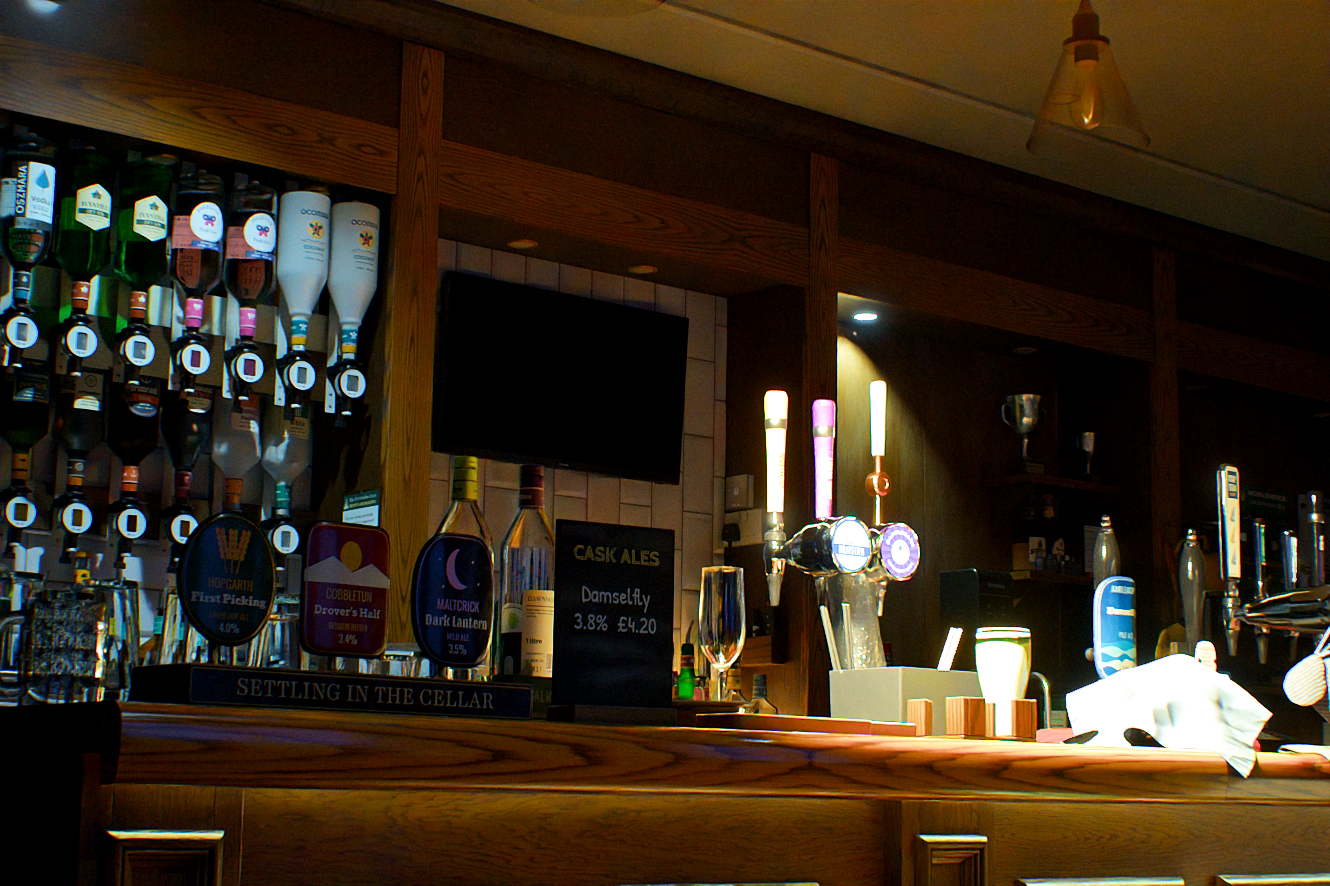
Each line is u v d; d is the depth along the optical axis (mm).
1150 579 6201
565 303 5231
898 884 2502
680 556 5463
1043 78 5165
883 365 6011
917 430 6067
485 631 2240
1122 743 2889
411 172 4691
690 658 5227
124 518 4380
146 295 4297
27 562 4367
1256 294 6654
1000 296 5880
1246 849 2967
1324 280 6849
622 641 2326
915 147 5656
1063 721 5902
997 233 5913
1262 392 6820
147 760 1846
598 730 2160
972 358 6249
